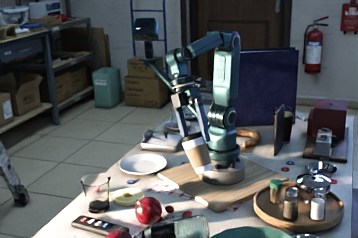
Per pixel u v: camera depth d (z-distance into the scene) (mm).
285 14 4370
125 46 5046
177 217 1309
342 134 1780
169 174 1531
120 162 1627
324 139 1655
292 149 1735
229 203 1344
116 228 1235
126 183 1514
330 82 4456
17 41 3606
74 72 4710
